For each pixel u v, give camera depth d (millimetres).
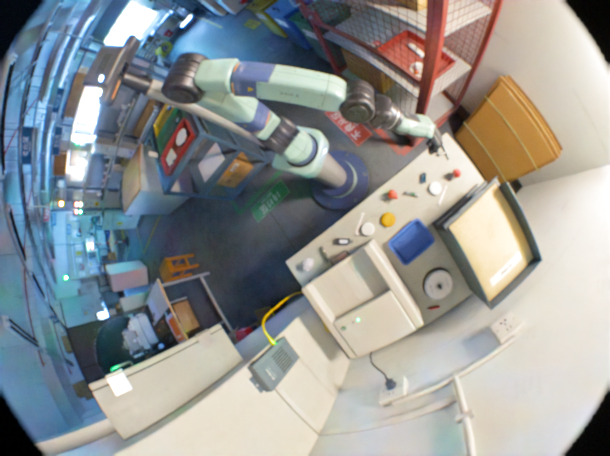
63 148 1008
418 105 769
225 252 2097
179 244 2516
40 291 1139
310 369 629
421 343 604
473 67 569
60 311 2438
